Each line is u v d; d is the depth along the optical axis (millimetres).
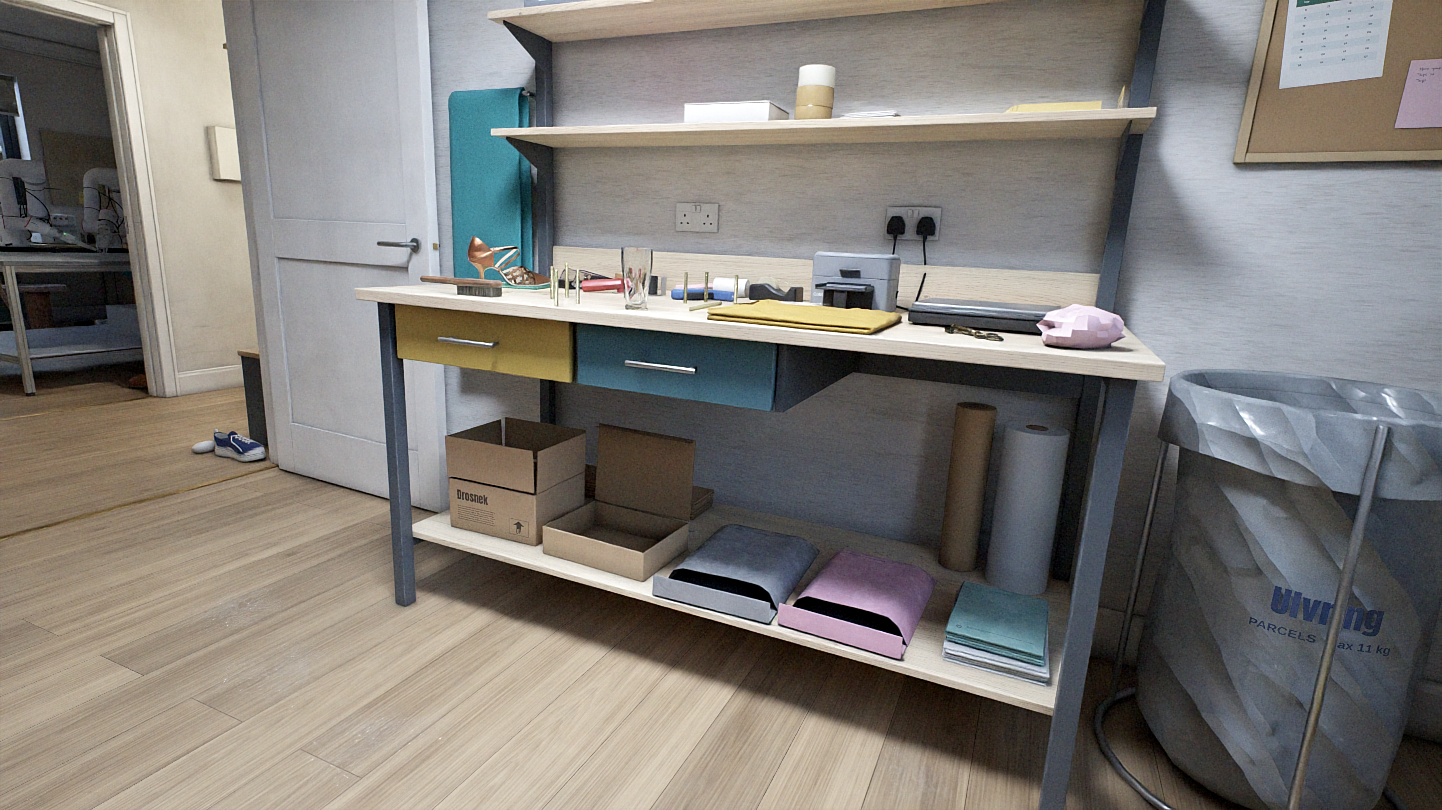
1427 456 1111
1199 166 1653
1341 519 1200
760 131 1824
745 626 1604
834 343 1316
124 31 3858
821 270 1765
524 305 1601
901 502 2093
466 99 2366
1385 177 1525
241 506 2689
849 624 1512
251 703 1594
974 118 1583
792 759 1490
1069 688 1291
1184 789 1462
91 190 5059
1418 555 1184
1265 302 1648
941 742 1563
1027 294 1821
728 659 1836
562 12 1973
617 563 1791
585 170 2338
